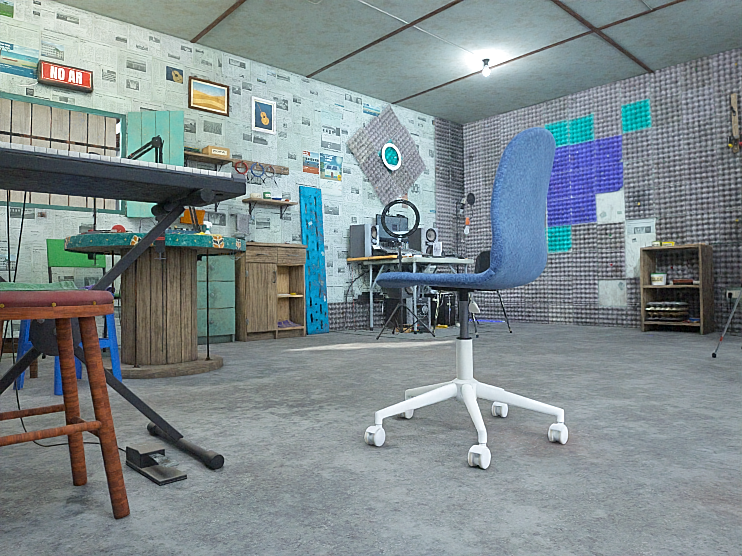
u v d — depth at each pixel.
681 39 4.493
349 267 5.578
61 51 3.793
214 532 0.996
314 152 5.353
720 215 4.752
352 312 5.615
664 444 1.494
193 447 1.445
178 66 4.403
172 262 2.920
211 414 1.939
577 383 2.445
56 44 3.771
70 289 1.084
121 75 4.084
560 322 5.960
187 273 2.997
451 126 6.845
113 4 3.838
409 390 1.865
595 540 0.942
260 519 1.054
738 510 1.042
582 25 4.265
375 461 1.403
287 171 5.108
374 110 5.937
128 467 1.362
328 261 5.443
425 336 4.760
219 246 2.826
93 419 1.865
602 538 0.948
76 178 1.251
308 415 1.915
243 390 2.388
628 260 5.413
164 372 2.748
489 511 1.078
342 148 5.605
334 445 1.549
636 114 5.346
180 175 1.391
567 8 3.978
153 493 1.188
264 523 1.036
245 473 1.319
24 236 3.617
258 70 4.930
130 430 1.721
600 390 2.275
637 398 2.101
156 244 2.598
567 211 5.881
